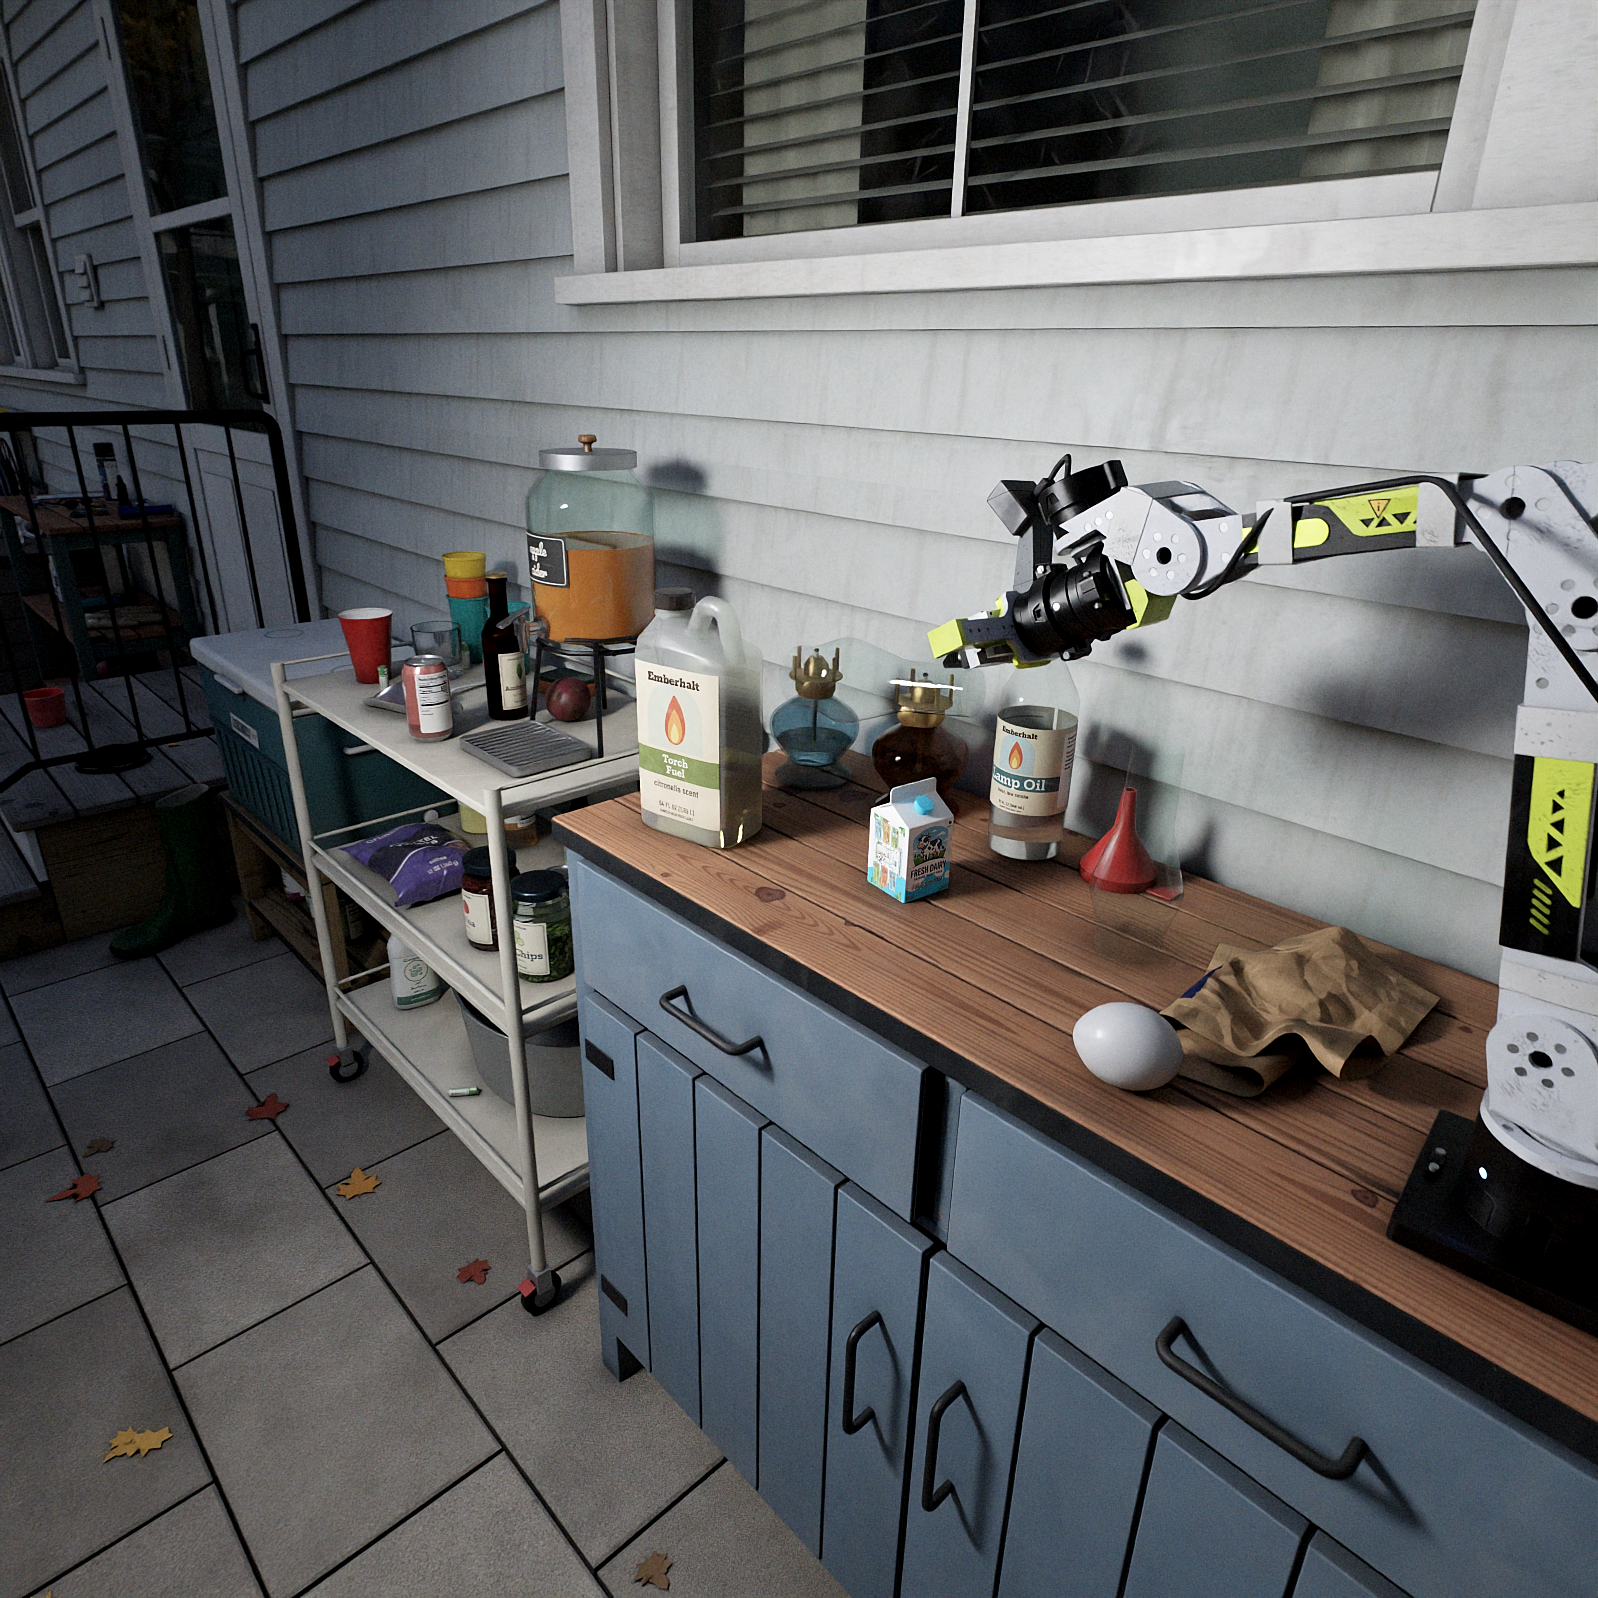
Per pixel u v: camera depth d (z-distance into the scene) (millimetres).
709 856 1150
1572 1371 575
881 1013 887
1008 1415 890
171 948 2655
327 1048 2287
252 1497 1390
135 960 2602
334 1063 2141
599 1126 1341
